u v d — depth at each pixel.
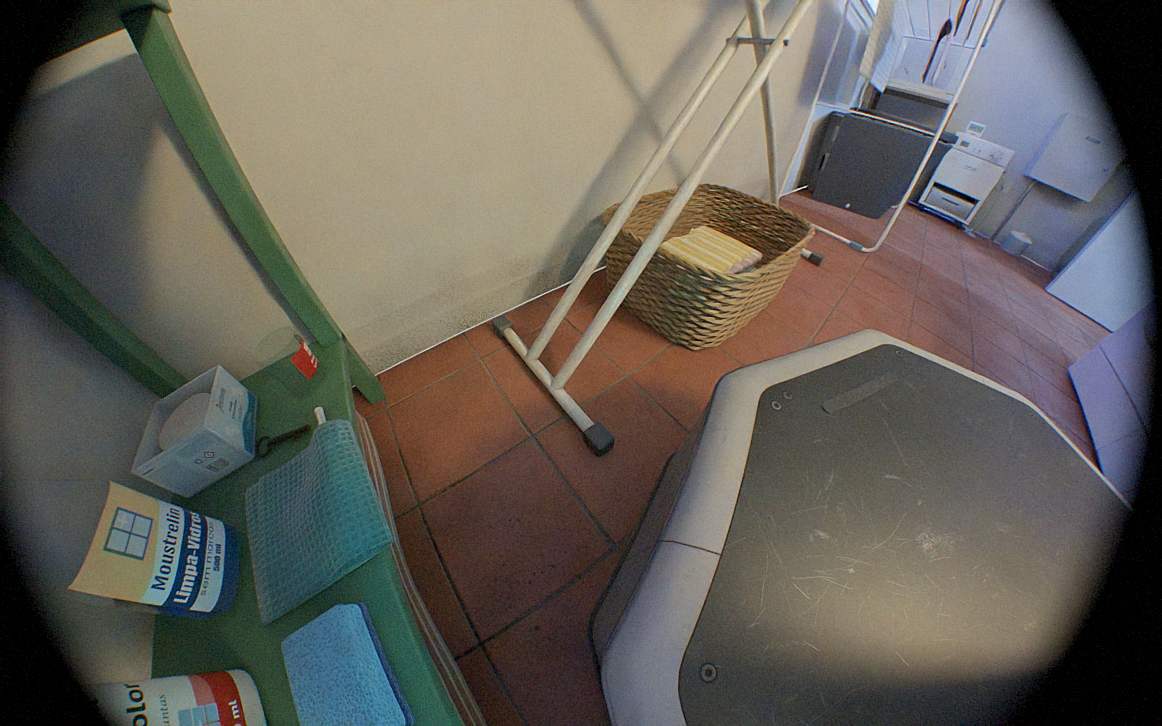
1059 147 0.568
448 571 0.314
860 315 0.604
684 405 0.471
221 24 0.156
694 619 0.103
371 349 0.513
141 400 0.231
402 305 0.505
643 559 0.163
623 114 0.525
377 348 0.520
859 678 0.070
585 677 0.231
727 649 0.091
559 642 0.258
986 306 0.610
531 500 0.379
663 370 0.526
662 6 0.407
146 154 0.172
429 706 0.128
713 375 0.510
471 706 0.187
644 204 0.659
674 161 0.688
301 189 0.308
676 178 0.732
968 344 0.503
